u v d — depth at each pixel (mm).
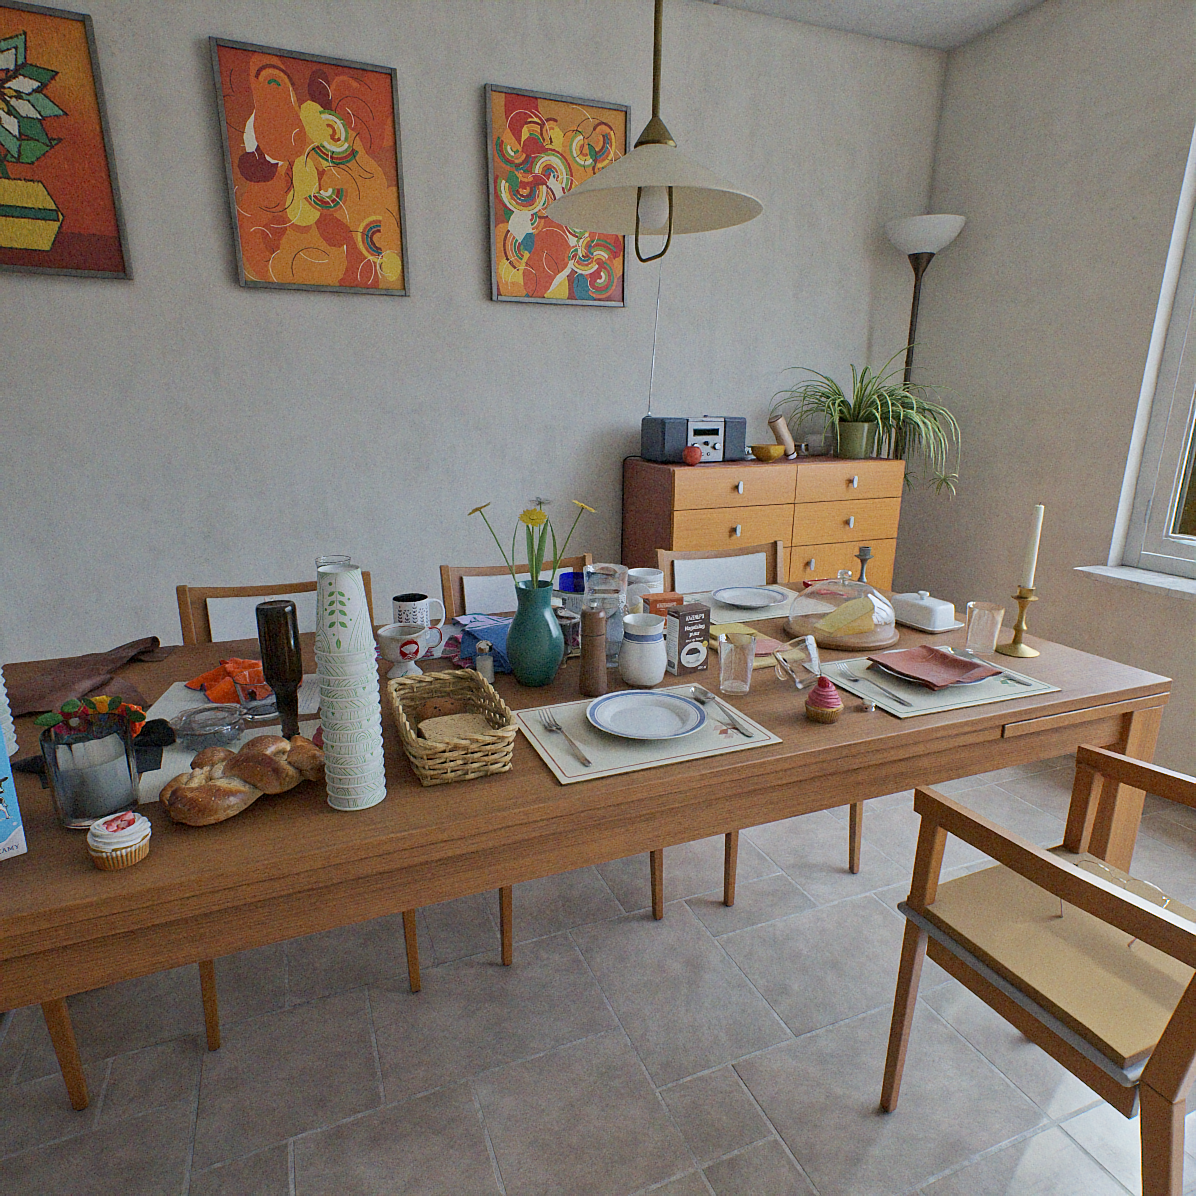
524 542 2987
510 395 2828
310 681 1539
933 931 1311
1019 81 2893
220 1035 1649
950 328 3262
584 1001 1734
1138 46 2519
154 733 1278
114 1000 1746
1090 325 2725
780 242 3091
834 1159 1389
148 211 2296
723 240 2997
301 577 2705
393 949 1894
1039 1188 1348
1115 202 2617
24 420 2305
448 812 1059
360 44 2396
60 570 2430
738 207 1474
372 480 2716
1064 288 2799
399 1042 1627
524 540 2985
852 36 2997
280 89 2317
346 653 1005
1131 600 2682
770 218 3050
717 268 3016
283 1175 1360
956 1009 1723
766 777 1232
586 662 1451
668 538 2749
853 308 3295
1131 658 2702
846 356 3341
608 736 1284
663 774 1167
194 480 2508
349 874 1000
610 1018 1688
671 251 2929
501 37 2538
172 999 1746
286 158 2364
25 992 900
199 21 2238
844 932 1960
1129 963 1213
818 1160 1386
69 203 2198
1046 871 1091
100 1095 1517
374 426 2675
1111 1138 1439
